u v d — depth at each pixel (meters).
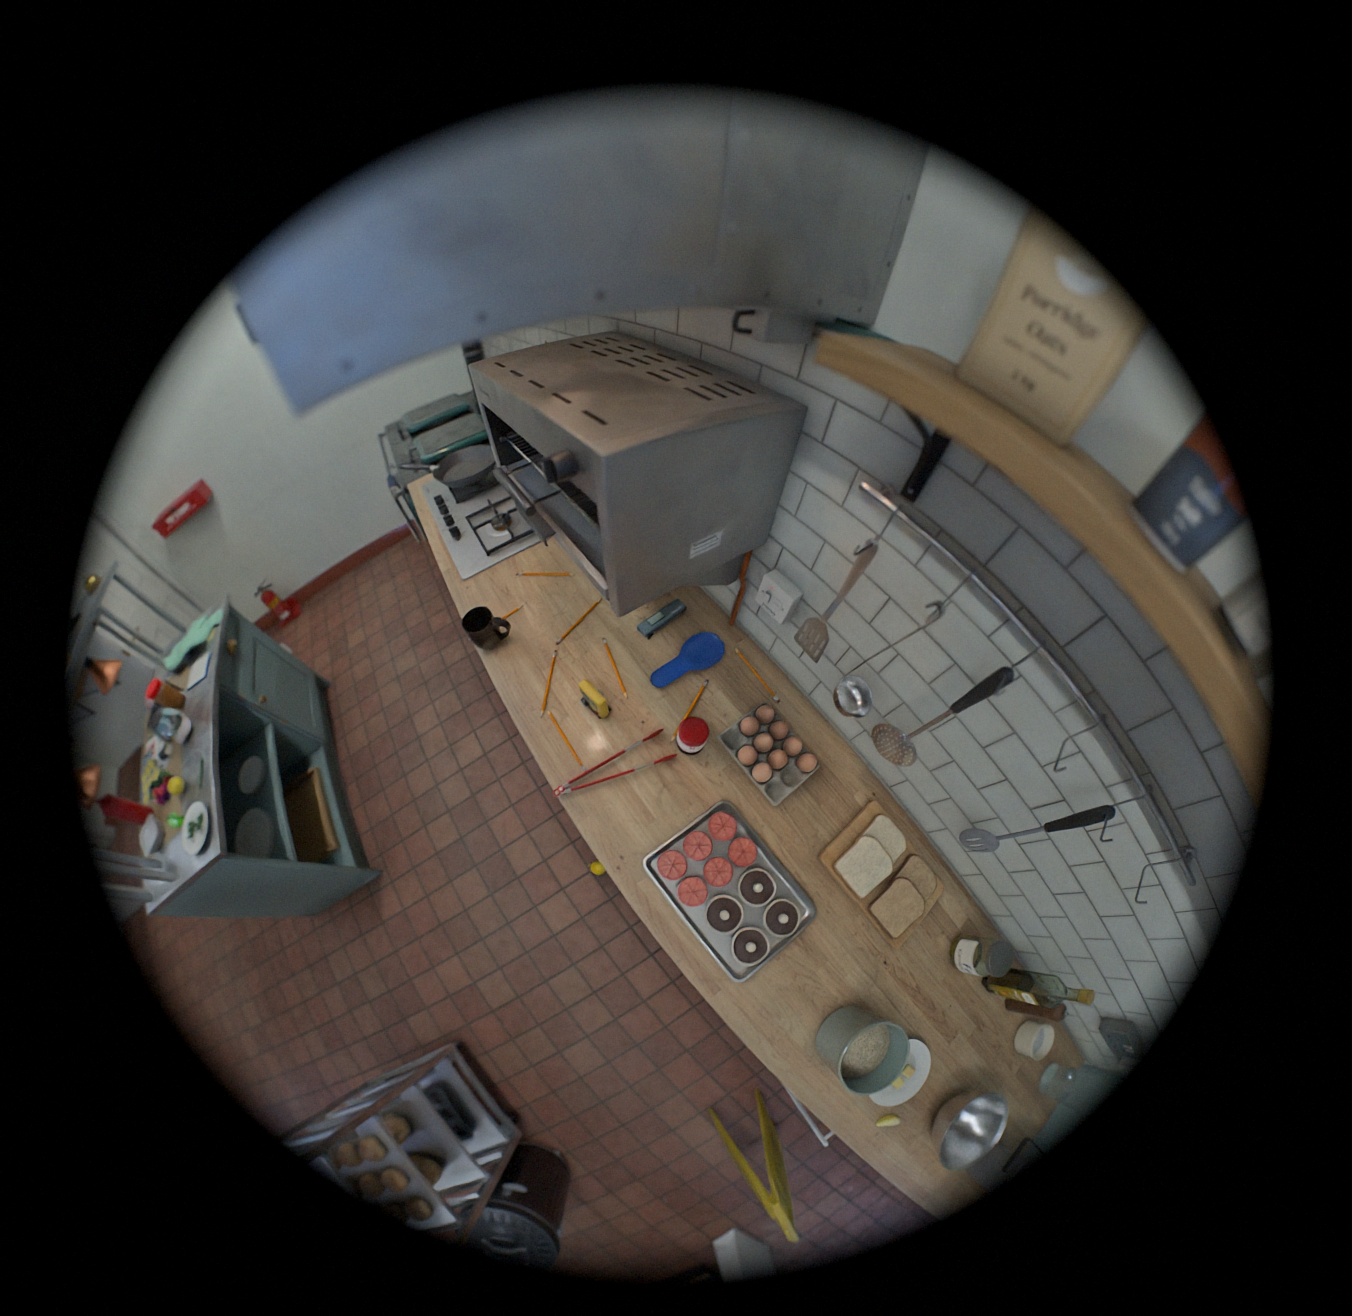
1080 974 0.399
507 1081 0.990
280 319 0.076
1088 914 0.374
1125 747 0.278
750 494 0.556
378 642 1.953
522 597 1.001
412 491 1.265
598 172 0.096
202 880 0.550
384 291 0.101
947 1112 0.370
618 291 0.173
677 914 0.659
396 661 1.897
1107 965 0.334
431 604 2.099
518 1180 0.600
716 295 0.206
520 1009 1.164
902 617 0.539
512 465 0.781
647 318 0.560
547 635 0.944
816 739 0.846
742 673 0.919
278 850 0.909
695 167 0.109
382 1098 0.525
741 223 0.156
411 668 1.881
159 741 0.641
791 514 0.621
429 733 1.713
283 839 0.932
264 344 0.079
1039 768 0.416
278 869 0.805
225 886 0.641
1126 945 0.296
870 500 0.473
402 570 2.238
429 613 2.066
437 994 1.143
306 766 1.399
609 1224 0.632
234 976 0.908
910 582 0.493
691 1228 0.633
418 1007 1.097
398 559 2.291
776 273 0.206
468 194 0.080
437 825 1.506
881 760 0.762
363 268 0.084
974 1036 0.493
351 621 2.021
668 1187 0.766
